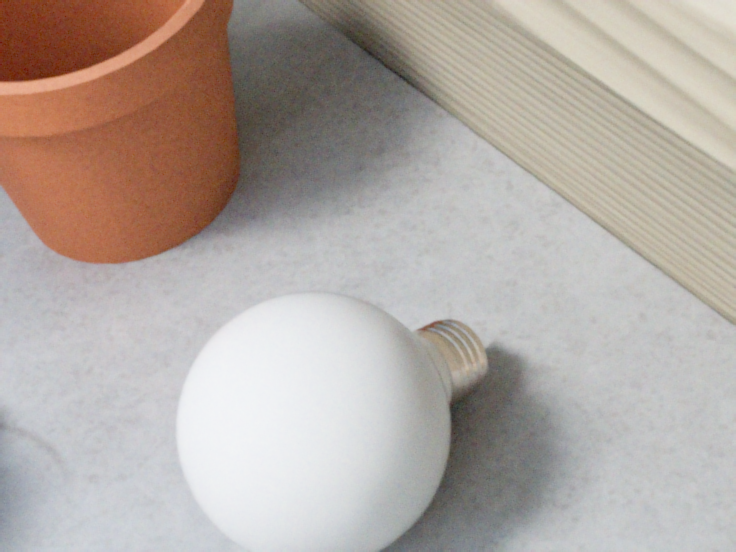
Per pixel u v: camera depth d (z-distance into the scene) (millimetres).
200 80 645
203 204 683
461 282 651
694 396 601
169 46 618
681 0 177
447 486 595
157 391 643
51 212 668
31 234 706
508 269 651
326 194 692
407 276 658
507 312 638
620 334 623
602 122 619
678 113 189
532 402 611
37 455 633
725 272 607
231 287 669
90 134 630
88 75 609
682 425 594
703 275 620
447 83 701
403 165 695
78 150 635
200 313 664
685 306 626
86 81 609
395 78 728
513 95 662
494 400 614
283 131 719
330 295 559
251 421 531
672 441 591
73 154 637
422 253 664
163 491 614
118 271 685
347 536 540
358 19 736
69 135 629
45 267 693
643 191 622
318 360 534
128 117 630
